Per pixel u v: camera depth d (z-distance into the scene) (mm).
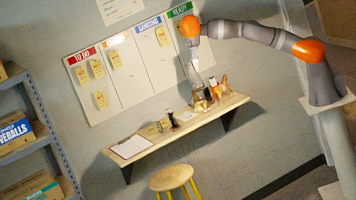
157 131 5301
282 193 5936
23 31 4978
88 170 5336
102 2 5155
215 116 5229
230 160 5789
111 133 5356
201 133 5647
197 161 5675
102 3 5156
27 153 4683
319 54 5097
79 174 5314
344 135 5361
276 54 5787
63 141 5224
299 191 5876
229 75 5655
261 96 5799
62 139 5218
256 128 5832
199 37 5199
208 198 5771
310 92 5295
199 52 5500
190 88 5544
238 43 5638
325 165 6104
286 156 5990
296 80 5901
